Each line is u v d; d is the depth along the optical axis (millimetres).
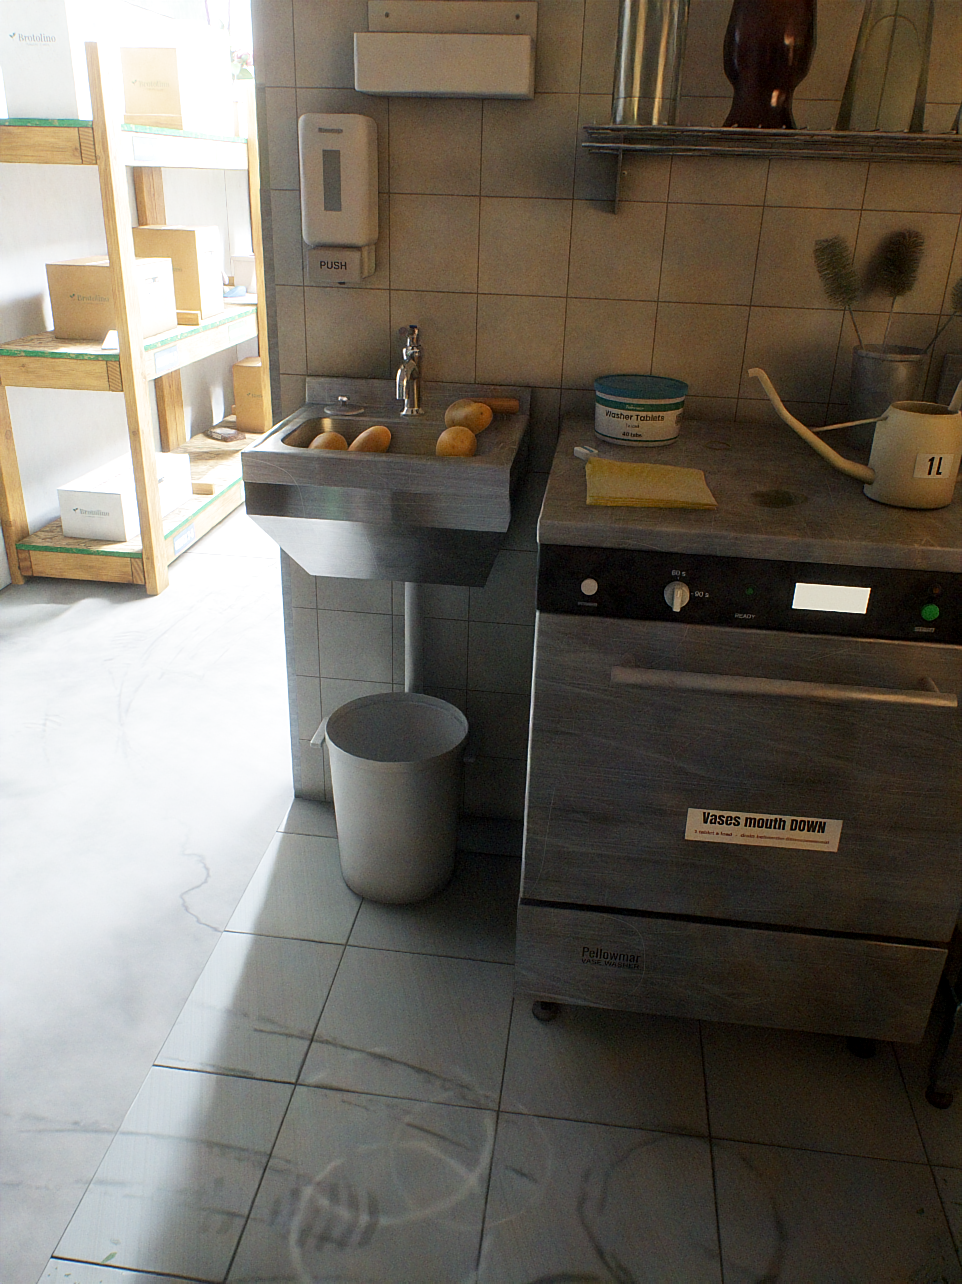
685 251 1616
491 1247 1266
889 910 1363
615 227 1614
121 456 3536
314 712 2068
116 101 2651
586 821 1366
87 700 2535
